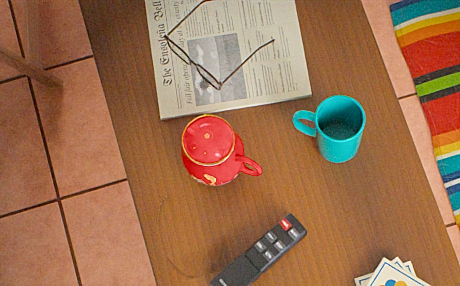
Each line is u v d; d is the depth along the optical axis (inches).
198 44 48.52
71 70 67.24
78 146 65.52
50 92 66.76
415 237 45.65
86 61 67.43
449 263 45.25
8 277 62.84
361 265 45.28
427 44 66.97
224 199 46.37
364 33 48.92
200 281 45.17
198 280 45.19
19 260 63.17
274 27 48.75
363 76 48.20
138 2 49.65
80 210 64.14
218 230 45.91
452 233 63.27
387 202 46.20
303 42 48.82
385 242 45.60
